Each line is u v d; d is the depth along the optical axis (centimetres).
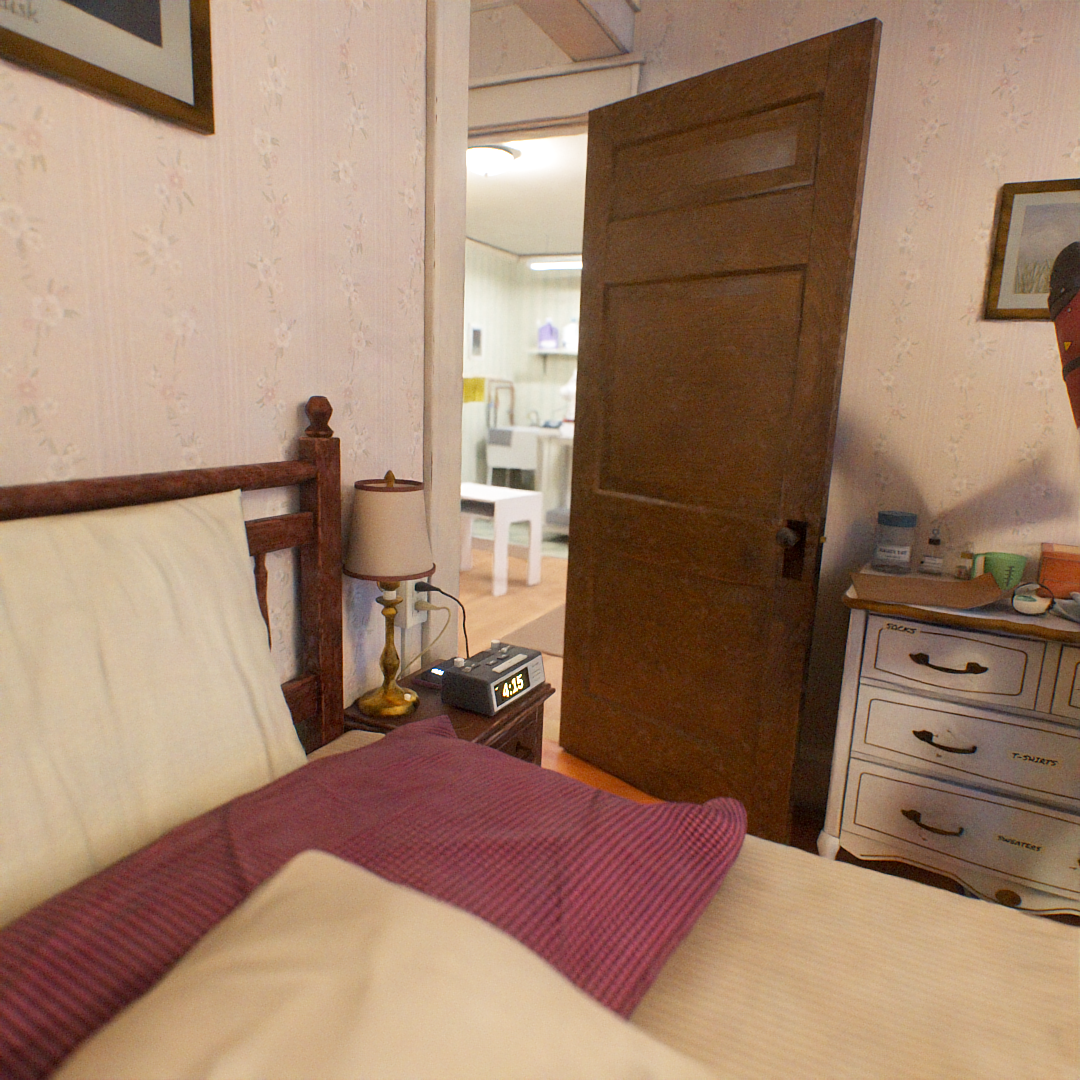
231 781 87.3
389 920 46.8
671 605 220.4
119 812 75.7
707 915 81.1
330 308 124.8
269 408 115.7
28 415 84.4
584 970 63.3
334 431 129.2
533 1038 43.1
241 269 107.9
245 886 60.4
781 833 200.9
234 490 102.6
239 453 111.6
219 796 85.7
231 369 108.4
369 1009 39.5
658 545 221.3
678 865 79.2
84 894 62.1
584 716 251.8
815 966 74.4
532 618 412.2
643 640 229.7
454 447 160.4
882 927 80.3
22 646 71.1
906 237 198.3
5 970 55.2
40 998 52.4
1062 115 180.4
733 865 89.8
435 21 137.0
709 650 212.2
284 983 41.1
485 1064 39.9
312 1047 37.2
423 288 146.9
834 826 188.3
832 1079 62.1
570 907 65.5
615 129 216.9
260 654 97.3
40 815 69.6
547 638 378.2
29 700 70.3
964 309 195.2
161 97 92.1
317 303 122.1
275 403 116.6
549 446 648.8
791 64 177.2
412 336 145.6
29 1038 49.8
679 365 209.6
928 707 173.0
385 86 130.3
